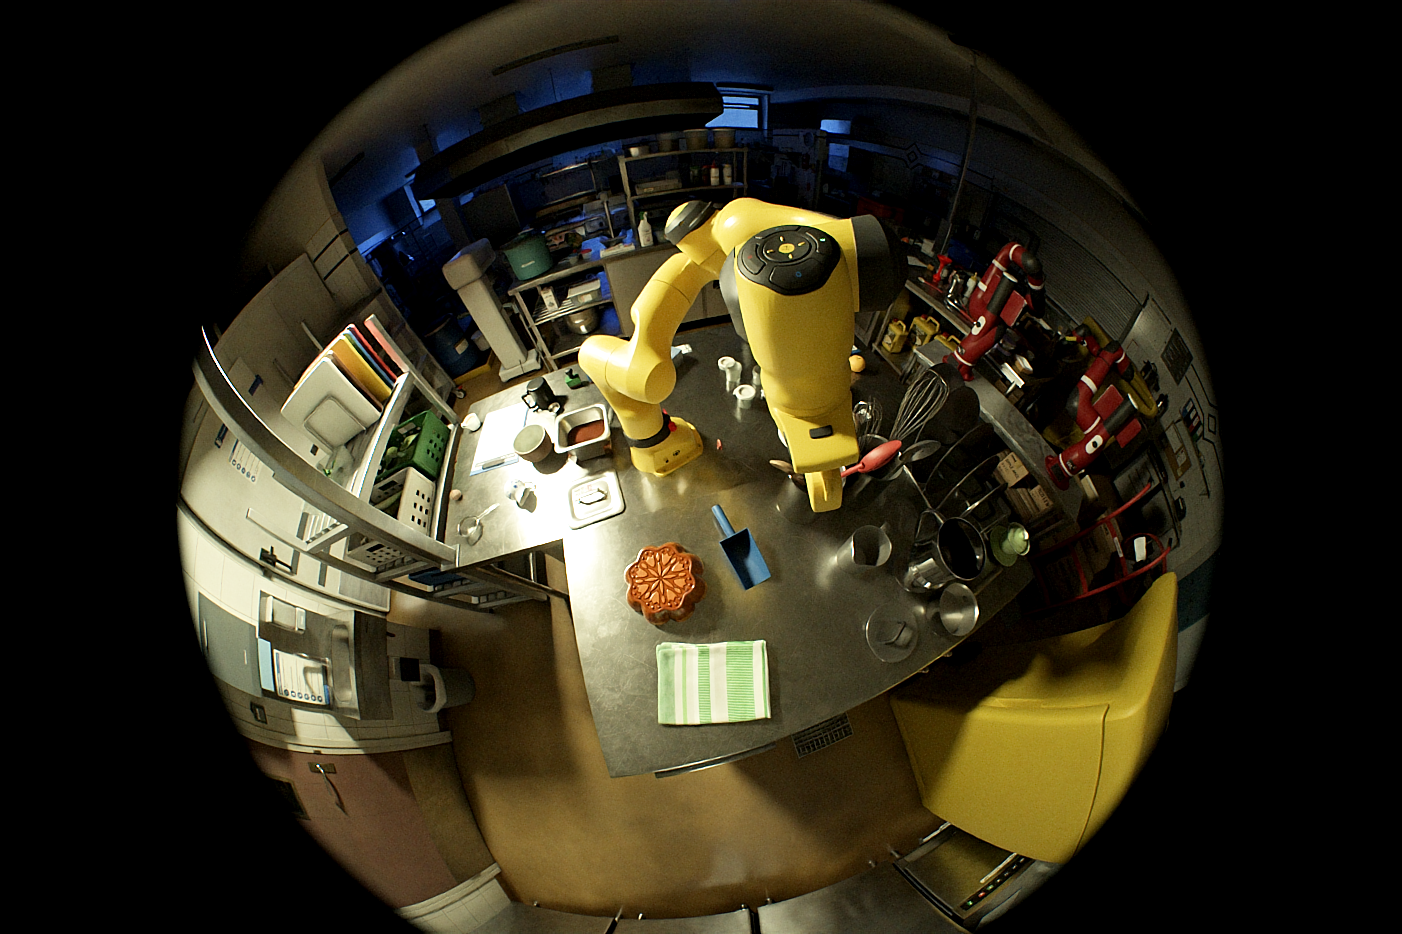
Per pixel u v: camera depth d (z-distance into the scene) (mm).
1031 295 748
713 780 1034
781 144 3125
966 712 628
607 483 852
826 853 741
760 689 517
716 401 984
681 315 575
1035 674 521
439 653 1324
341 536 489
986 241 2317
